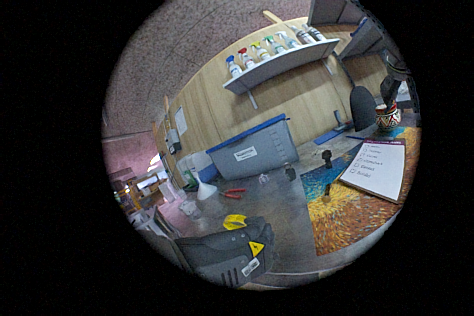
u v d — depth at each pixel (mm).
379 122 158
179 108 813
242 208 230
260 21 635
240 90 569
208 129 731
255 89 605
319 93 514
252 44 458
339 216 83
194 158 555
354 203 84
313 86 517
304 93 538
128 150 918
